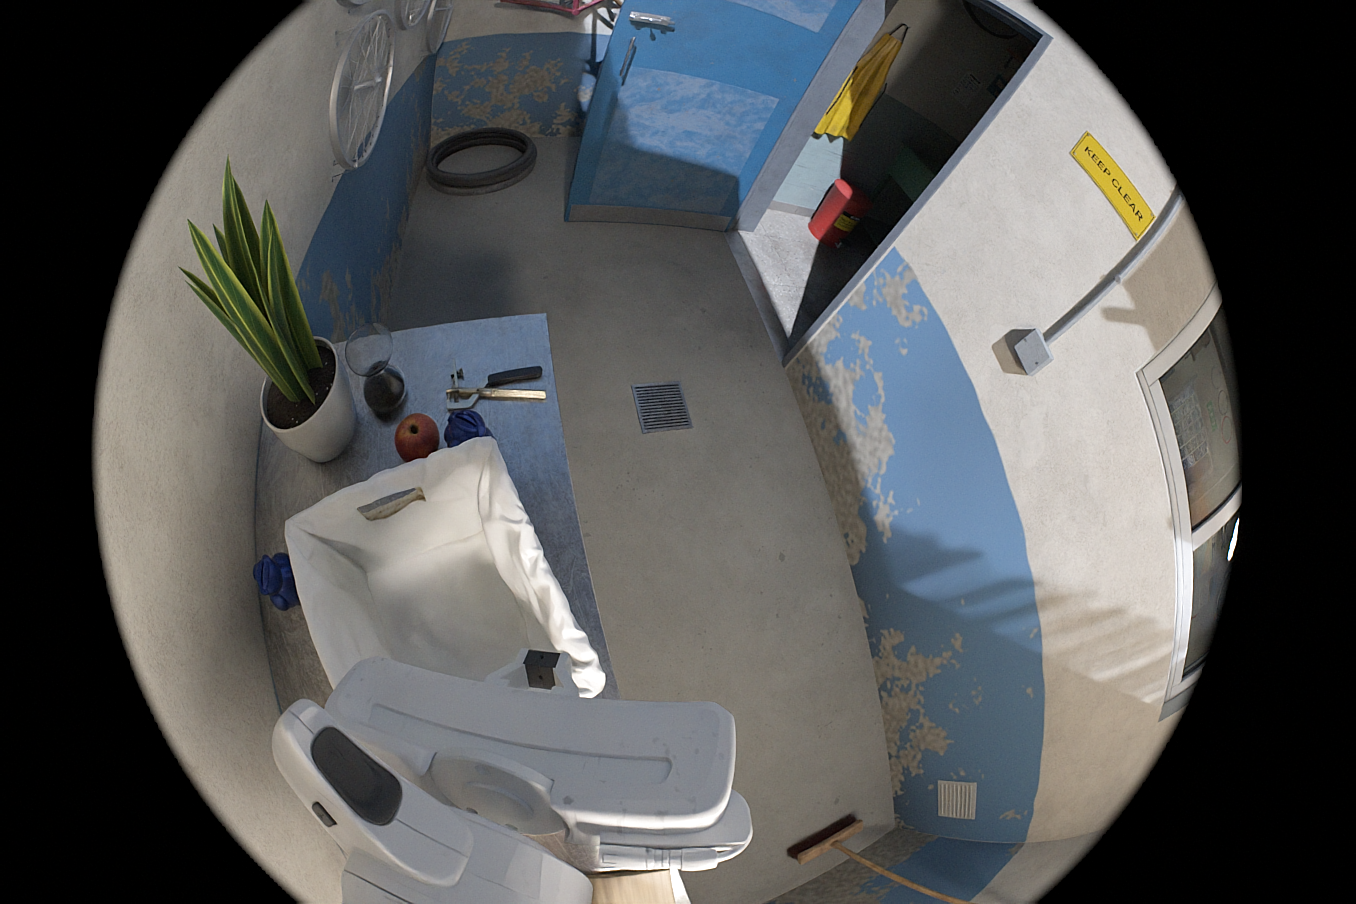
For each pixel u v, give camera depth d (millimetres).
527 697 185
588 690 356
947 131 1851
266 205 225
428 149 1969
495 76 1716
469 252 1783
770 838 1178
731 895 1022
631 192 1906
